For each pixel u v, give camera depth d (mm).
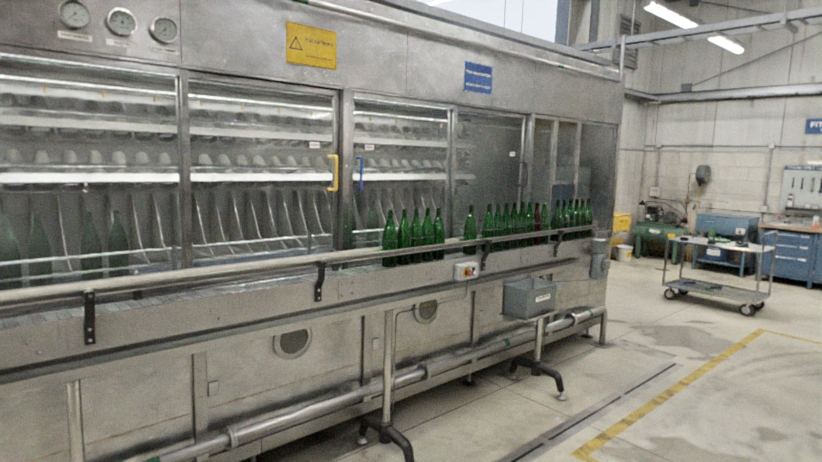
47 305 2028
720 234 9042
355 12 2719
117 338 1917
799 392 4066
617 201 9473
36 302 1733
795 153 8160
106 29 2039
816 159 7970
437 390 3905
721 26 4399
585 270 4804
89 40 2005
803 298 7036
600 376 4254
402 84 3075
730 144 8832
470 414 3553
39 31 1900
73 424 1890
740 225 8189
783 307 6547
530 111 3945
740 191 8768
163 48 2183
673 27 9387
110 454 2240
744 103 8636
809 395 4017
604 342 4992
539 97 4000
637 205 10041
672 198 9604
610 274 8181
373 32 2890
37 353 1751
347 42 2785
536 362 3935
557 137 4266
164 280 2000
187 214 2343
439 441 3202
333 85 2765
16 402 1991
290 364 2792
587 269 4827
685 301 6691
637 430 3408
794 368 4553
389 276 2778
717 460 3089
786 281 8068
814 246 7476
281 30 2526
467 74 3433
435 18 3379
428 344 3501
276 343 2699
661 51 9571
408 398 3761
